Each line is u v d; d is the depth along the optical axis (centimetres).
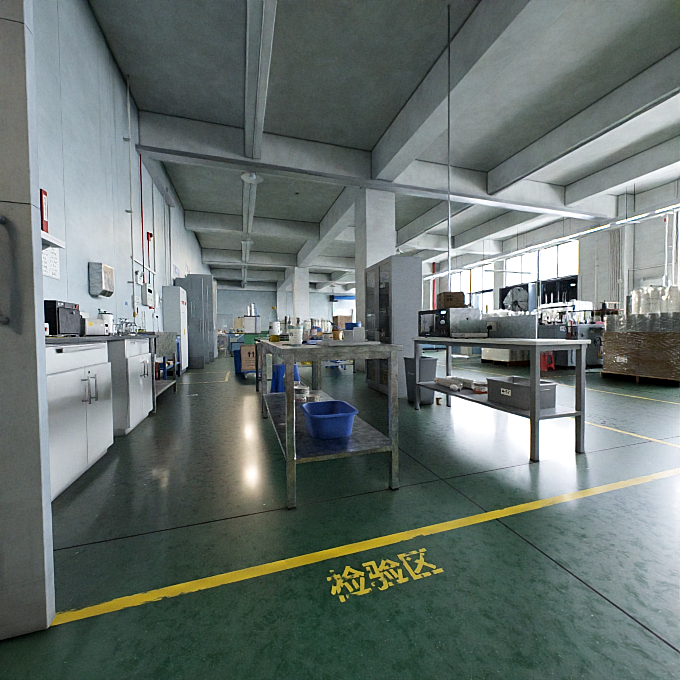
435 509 149.5
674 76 398.9
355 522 140.0
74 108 299.0
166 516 146.2
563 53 400.7
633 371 498.0
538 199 748.7
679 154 572.5
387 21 356.8
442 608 96.2
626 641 85.5
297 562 116.0
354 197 673.5
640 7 344.3
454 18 354.2
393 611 95.4
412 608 96.3
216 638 87.6
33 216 87.4
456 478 180.4
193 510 150.9
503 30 307.0
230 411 339.6
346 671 78.7
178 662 81.3
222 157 514.2
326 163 587.5
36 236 88.6
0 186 84.6
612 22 360.9
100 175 352.9
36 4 244.5
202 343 745.8
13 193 85.4
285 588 104.4
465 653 82.8
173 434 264.5
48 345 156.6
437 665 79.9
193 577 109.5
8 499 86.7
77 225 300.3
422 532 132.4
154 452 225.0
